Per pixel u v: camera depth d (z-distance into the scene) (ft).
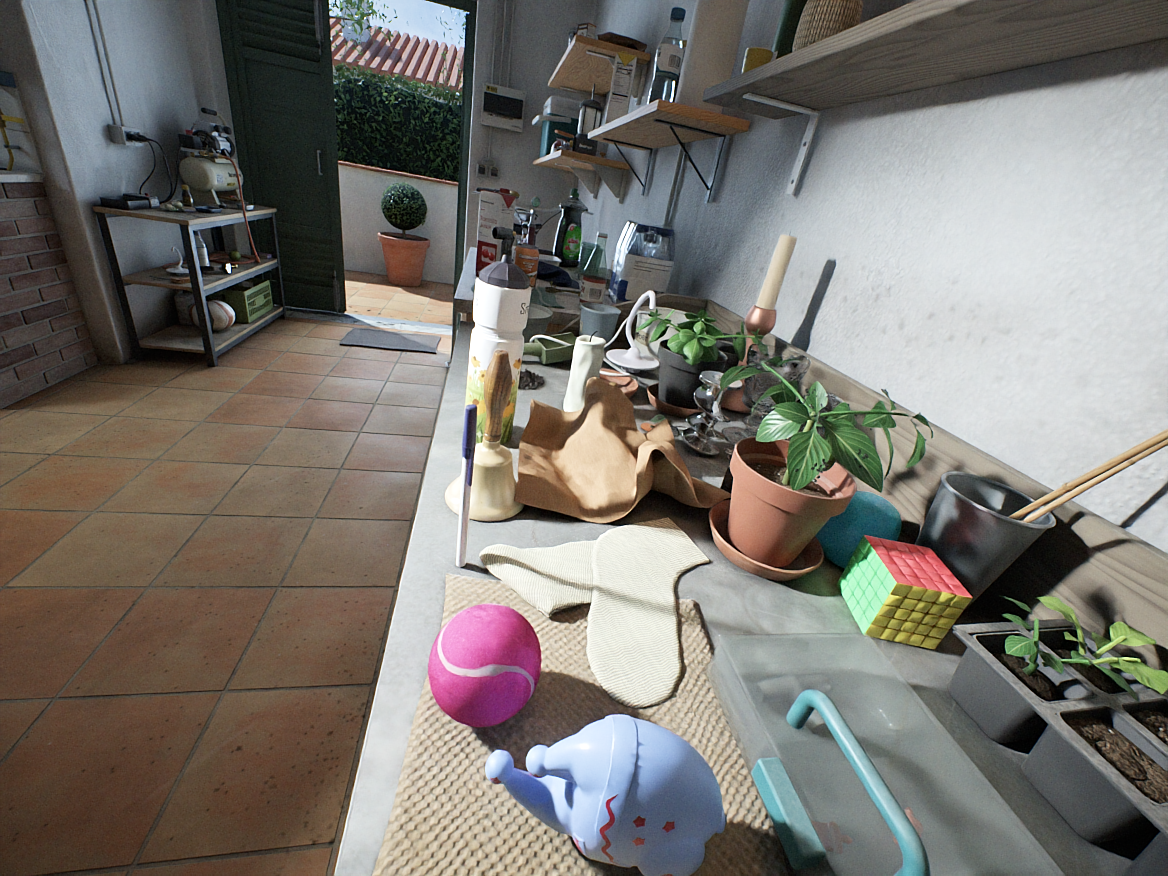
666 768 0.665
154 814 2.903
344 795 3.150
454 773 0.854
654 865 0.666
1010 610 1.493
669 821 0.656
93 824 2.816
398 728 0.911
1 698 3.316
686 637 1.217
